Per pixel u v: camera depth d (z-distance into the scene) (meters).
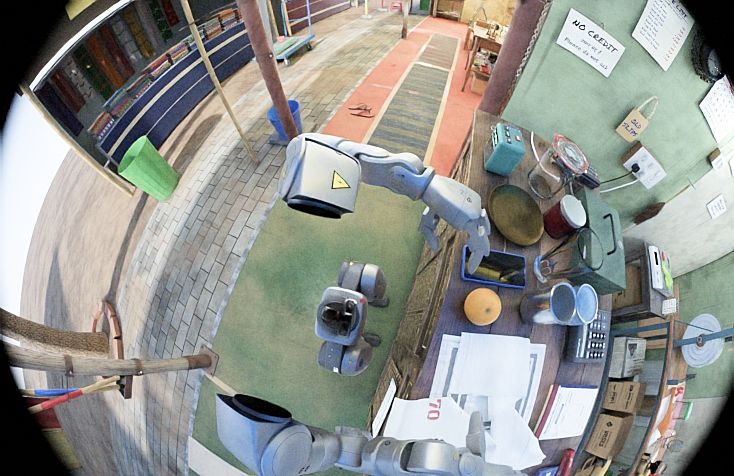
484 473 0.151
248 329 1.136
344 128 1.747
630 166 0.483
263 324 1.154
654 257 0.618
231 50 2.116
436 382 0.339
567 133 0.626
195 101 2.062
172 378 0.933
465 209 0.267
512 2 2.586
